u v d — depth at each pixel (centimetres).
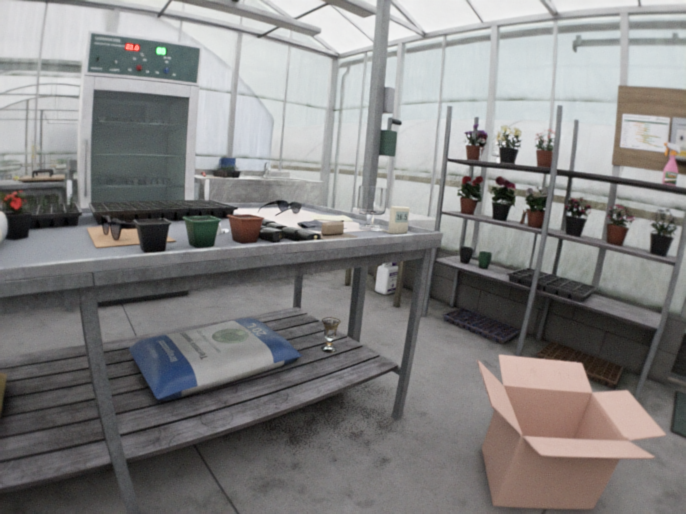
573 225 195.6
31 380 104.6
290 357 138.6
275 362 134.3
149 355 117.9
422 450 133.1
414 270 334.0
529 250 376.6
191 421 102.5
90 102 194.4
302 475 117.1
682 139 152.0
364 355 155.7
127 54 201.4
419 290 138.4
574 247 342.8
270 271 94.6
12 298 56.9
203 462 117.0
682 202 286.4
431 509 104.0
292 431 140.2
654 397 162.4
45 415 90.3
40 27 293.2
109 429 74.2
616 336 200.7
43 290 58.1
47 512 80.5
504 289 265.7
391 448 133.9
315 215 165.3
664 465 110.9
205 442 127.3
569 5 194.4
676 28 154.6
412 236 122.7
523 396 125.1
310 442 134.7
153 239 79.6
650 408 152.5
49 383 105.7
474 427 147.4
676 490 96.4
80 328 199.6
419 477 118.6
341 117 404.6
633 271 292.2
